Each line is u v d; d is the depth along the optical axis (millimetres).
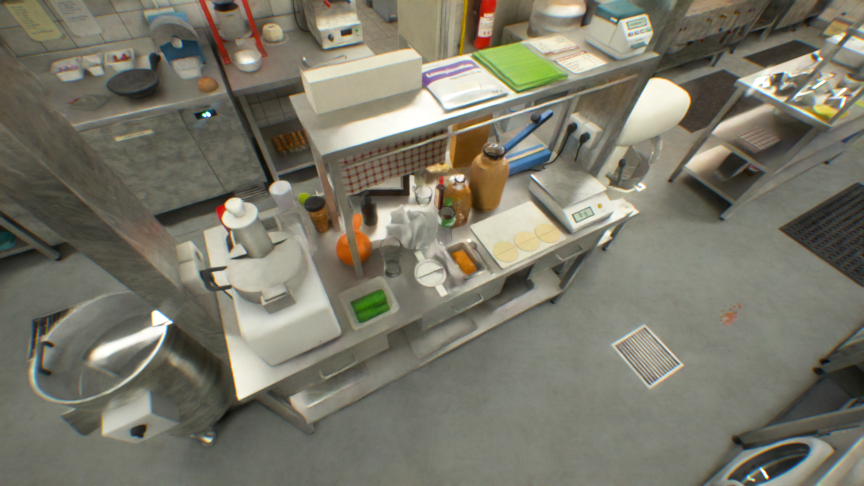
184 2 2302
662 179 3128
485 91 1057
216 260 1423
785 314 2358
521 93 1082
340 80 947
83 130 1975
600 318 2302
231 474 1743
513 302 2012
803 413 1955
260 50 2463
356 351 1298
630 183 2015
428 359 1909
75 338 1274
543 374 2076
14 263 2431
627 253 2626
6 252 2249
